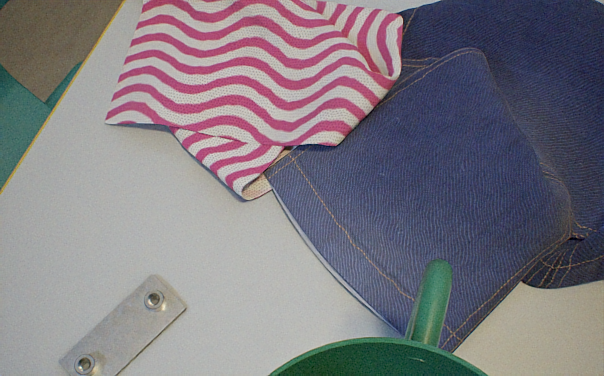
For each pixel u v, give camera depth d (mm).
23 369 447
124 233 478
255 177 476
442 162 448
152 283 461
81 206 487
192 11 530
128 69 524
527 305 451
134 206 485
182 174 493
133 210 484
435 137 459
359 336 447
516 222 435
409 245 460
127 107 507
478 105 459
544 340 442
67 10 1467
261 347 447
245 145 493
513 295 453
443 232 452
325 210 469
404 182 456
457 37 513
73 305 461
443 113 467
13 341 454
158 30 535
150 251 473
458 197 443
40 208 487
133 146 503
